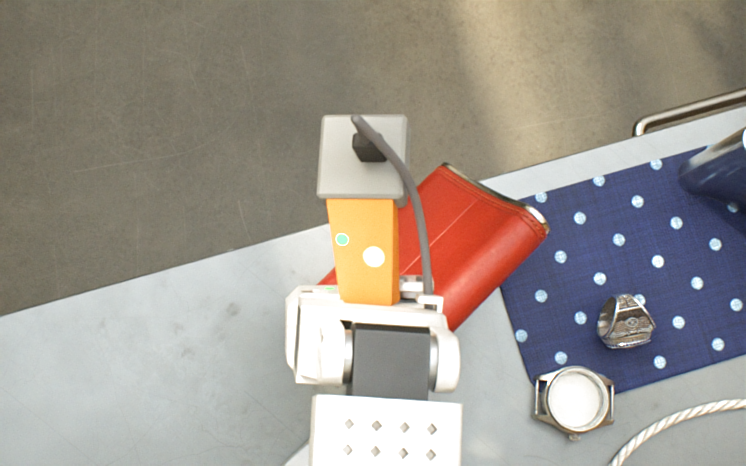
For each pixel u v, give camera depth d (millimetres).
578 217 726
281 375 699
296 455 681
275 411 694
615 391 707
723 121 747
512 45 1615
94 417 687
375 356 440
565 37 1622
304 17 1603
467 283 637
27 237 1522
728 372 716
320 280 711
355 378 438
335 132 499
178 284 705
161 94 1570
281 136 1569
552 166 734
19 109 1554
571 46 1620
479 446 698
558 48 1618
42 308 697
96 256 1523
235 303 705
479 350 709
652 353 713
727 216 733
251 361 699
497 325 713
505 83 1603
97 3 1588
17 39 1572
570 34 1623
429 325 474
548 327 712
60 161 1544
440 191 698
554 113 1600
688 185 726
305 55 1593
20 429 683
